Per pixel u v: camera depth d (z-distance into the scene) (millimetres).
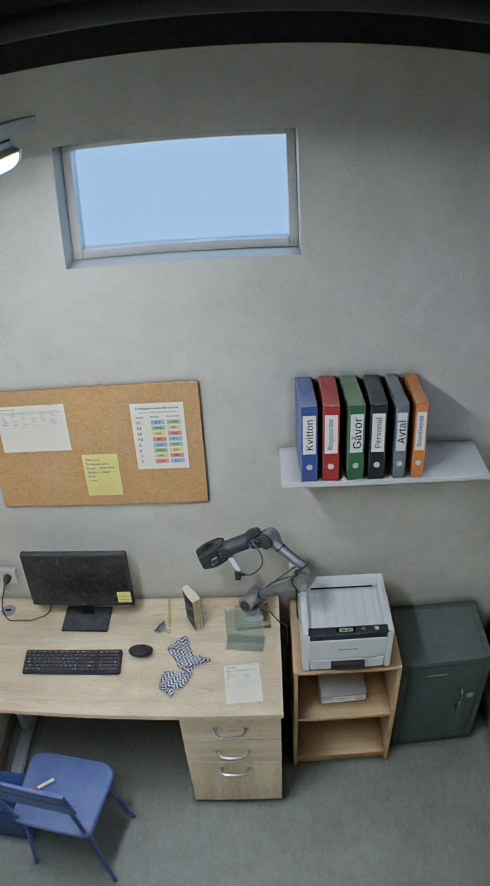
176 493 2931
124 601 3063
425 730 3210
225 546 2832
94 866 2712
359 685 3105
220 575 3180
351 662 2799
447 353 2617
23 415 2745
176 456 2838
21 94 2112
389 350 2615
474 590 3235
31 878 2623
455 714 3150
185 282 2486
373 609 2884
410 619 3192
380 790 3037
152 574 3182
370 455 2553
